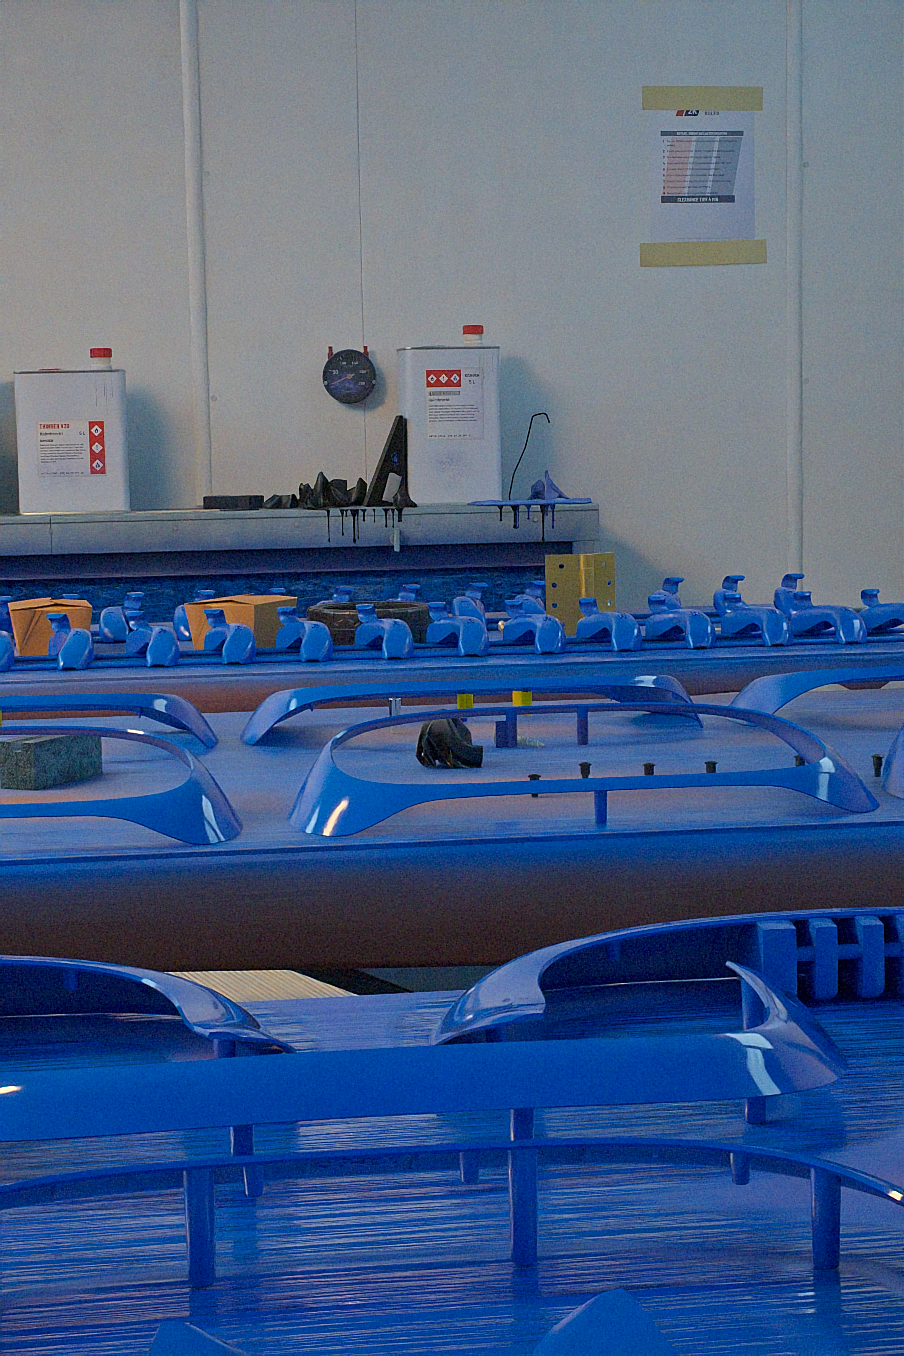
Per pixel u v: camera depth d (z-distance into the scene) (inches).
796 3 175.62
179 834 63.81
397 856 64.04
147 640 116.34
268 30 170.62
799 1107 38.44
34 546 160.66
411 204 173.46
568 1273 31.19
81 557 163.21
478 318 175.09
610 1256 31.80
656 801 70.00
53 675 110.60
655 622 122.24
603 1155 32.13
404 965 64.95
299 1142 37.04
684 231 176.55
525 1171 31.25
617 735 85.15
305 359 173.58
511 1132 36.21
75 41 168.78
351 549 165.86
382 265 173.64
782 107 176.64
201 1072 35.31
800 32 176.02
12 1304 30.47
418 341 174.63
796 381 178.77
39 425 164.05
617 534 178.40
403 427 169.92
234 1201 34.37
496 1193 34.47
